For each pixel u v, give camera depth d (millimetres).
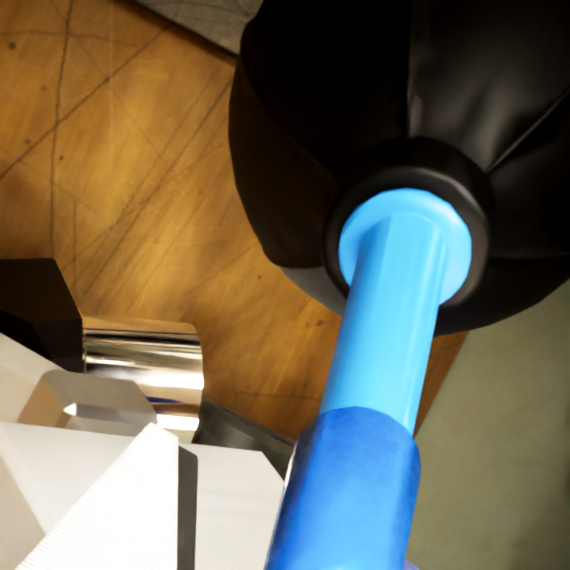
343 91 156
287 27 168
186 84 344
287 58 165
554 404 420
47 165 332
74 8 318
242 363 395
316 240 161
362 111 154
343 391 113
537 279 164
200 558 210
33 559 74
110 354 316
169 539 83
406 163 144
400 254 135
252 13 341
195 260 369
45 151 330
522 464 424
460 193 143
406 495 102
